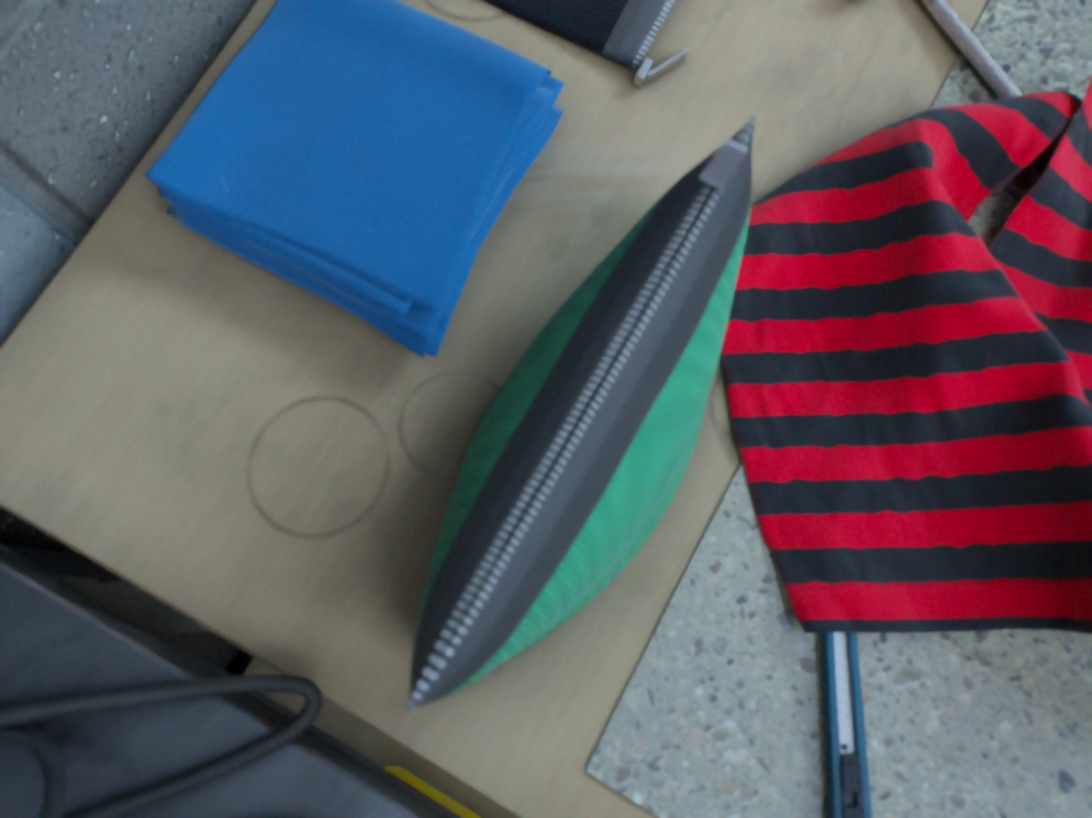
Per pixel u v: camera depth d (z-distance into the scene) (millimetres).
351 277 410
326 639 396
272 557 405
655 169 450
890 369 412
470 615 282
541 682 390
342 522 408
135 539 408
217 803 362
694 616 395
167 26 446
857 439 410
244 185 420
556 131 456
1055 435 383
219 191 419
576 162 451
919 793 377
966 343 397
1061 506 380
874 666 389
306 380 425
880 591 390
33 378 427
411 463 415
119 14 416
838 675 383
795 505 403
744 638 393
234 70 434
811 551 397
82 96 419
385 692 390
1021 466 393
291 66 435
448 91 431
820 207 425
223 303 435
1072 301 422
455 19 472
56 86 403
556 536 304
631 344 315
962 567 396
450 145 424
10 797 364
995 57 460
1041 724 383
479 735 385
